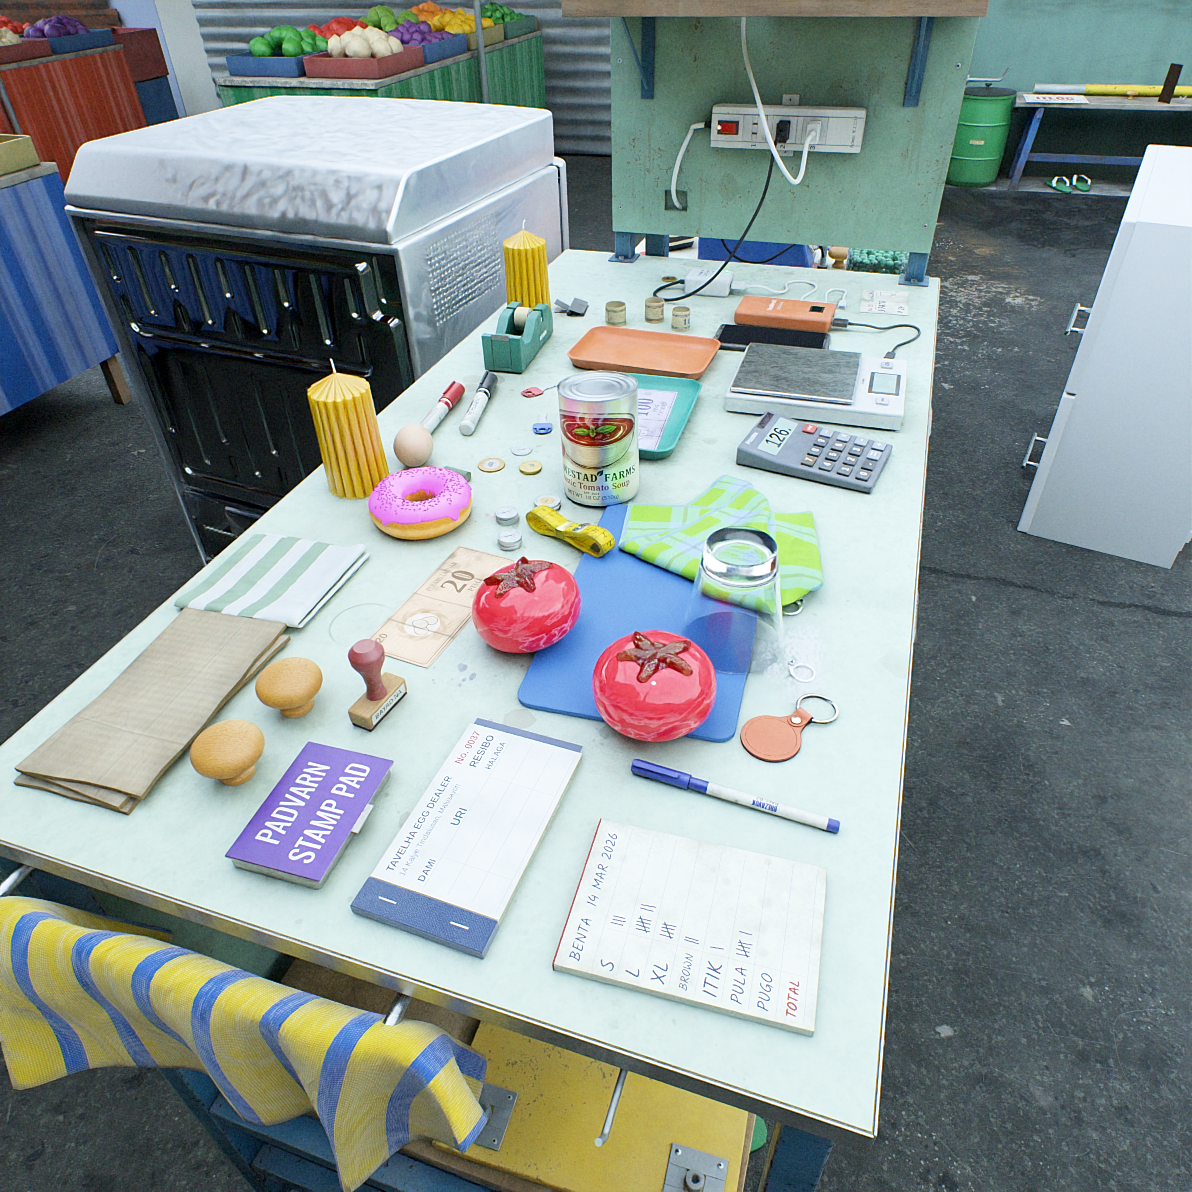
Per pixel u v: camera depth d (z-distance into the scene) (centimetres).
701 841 55.9
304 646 73.0
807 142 119.9
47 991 56.2
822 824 56.7
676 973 49.0
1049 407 274.7
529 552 82.8
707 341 118.1
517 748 62.5
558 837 57.2
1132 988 128.6
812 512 86.9
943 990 129.1
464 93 425.9
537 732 64.6
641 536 81.5
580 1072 90.9
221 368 167.8
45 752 62.8
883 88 122.6
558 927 52.2
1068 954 133.0
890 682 67.7
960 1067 120.6
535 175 167.6
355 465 88.9
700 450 97.4
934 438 261.0
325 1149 88.6
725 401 103.4
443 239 143.7
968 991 128.9
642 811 58.7
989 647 187.8
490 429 102.7
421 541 84.7
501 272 163.2
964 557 213.6
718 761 61.9
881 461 92.2
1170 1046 122.0
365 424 87.3
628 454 85.8
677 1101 88.5
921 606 199.3
